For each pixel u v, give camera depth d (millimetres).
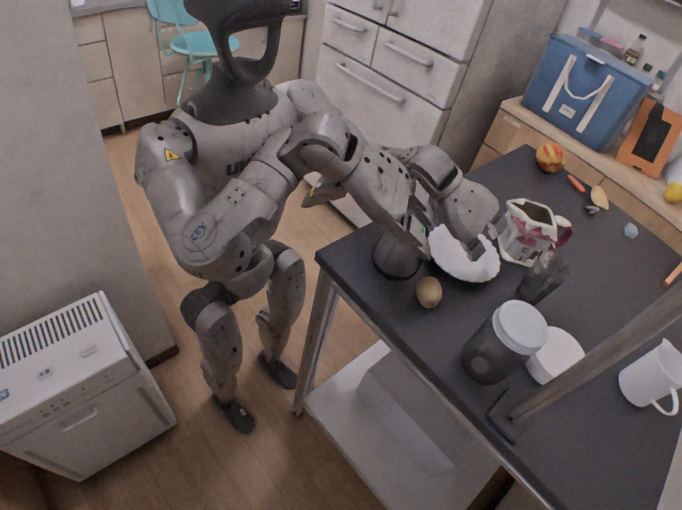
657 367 479
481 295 641
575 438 482
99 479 1055
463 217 519
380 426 1118
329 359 1495
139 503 1035
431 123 1330
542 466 450
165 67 2180
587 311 656
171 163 420
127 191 1962
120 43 1894
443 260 660
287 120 574
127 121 2320
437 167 488
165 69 2189
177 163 424
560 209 878
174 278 1635
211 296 773
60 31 505
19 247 697
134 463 1113
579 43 1134
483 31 1088
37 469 1024
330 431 1086
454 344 564
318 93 613
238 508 1084
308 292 1703
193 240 358
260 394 1353
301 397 1144
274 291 943
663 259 825
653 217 1063
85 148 672
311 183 2132
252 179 375
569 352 532
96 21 1722
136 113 2258
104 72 1943
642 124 1095
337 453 1252
